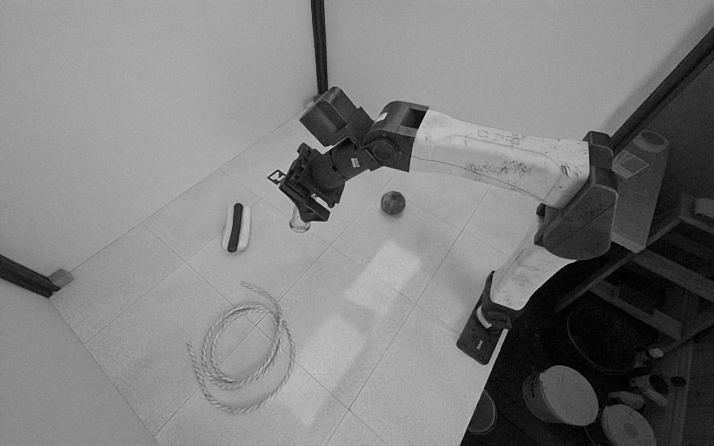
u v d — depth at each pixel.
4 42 0.455
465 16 0.687
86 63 0.544
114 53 0.570
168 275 0.712
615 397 1.336
